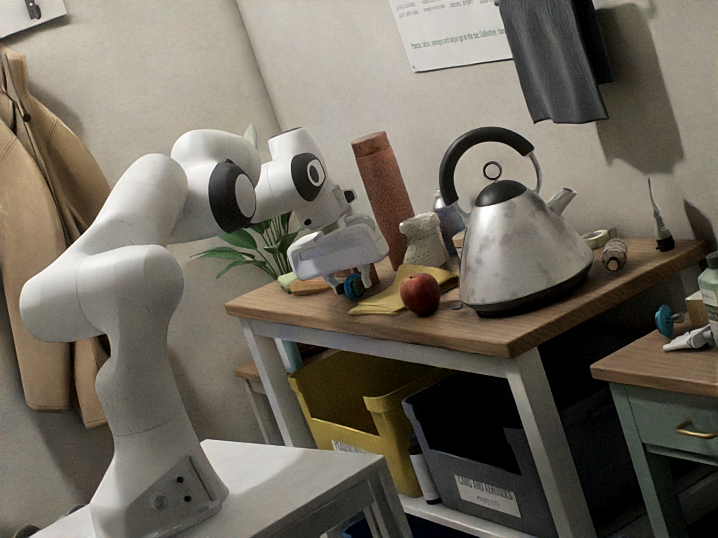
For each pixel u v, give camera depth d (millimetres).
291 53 3640
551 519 2601
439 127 3202
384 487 2252
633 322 2876
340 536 3470
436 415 2957
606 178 2777
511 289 2528
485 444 3002
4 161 3402
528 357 2454
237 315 3347
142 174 2378
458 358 2614
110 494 2228
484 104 3025
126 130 3671
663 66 2519
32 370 3483
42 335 2257
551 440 2478
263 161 3830
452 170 2595
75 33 3607
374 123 3430
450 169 2592
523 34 2670
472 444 2990
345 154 3605
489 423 3006
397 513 2258
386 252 2960
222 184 2462
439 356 2670
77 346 3470
